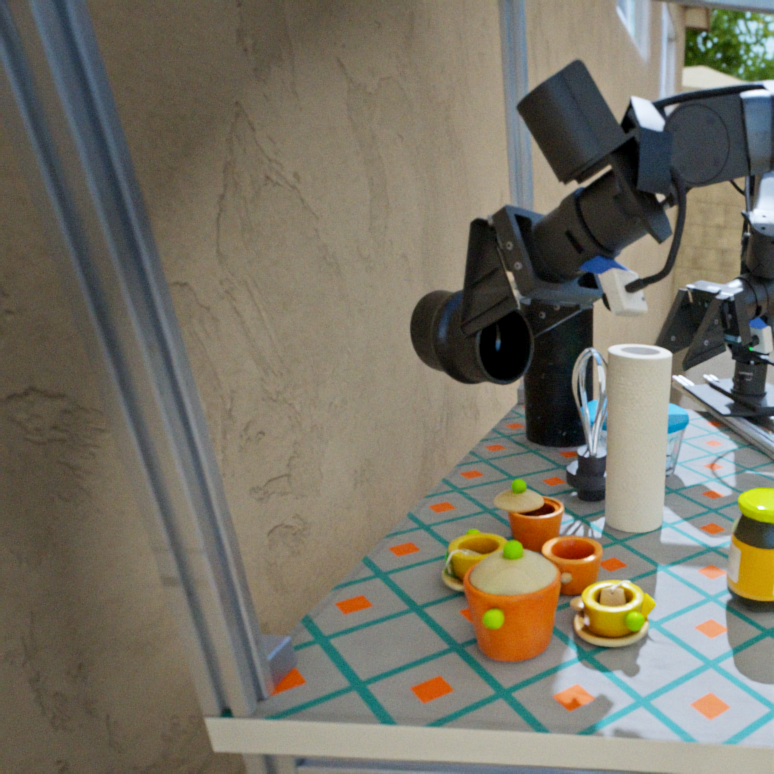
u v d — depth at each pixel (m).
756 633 0.619
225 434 0.623
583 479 0.816
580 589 0.644
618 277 0.587
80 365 0.482
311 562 0.772
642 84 3.428
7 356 0.435
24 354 0.445
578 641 0.584
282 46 0.672
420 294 1.003
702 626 0.621
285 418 0.706
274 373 0.684
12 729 0.457
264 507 0.684
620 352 0.702
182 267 0.564
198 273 0.580
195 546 0.416
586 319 0.934
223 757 0.658
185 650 0.449
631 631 0.588
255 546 0.675
